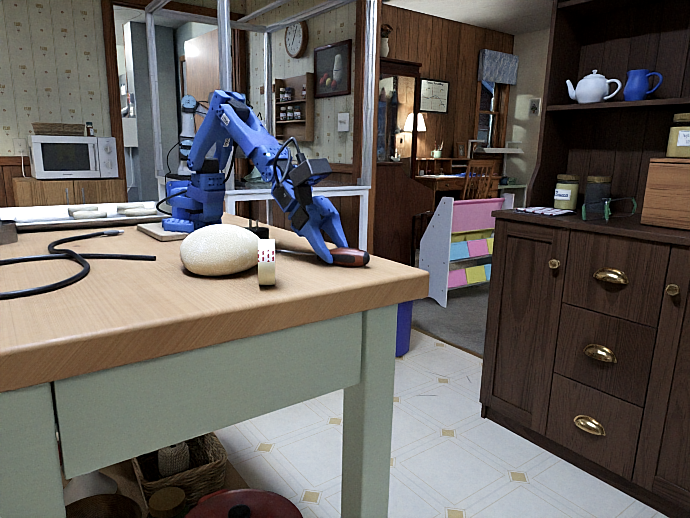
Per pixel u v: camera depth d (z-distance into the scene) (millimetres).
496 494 1525
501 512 1449
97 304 507
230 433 1819
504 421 1888
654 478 1432
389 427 726
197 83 4713
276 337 589
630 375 1454
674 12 1603
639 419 1447
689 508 1365
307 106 3370
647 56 1680
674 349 1351
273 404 605
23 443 441
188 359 528
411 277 652
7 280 587
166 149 6253
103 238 856
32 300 515
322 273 648
